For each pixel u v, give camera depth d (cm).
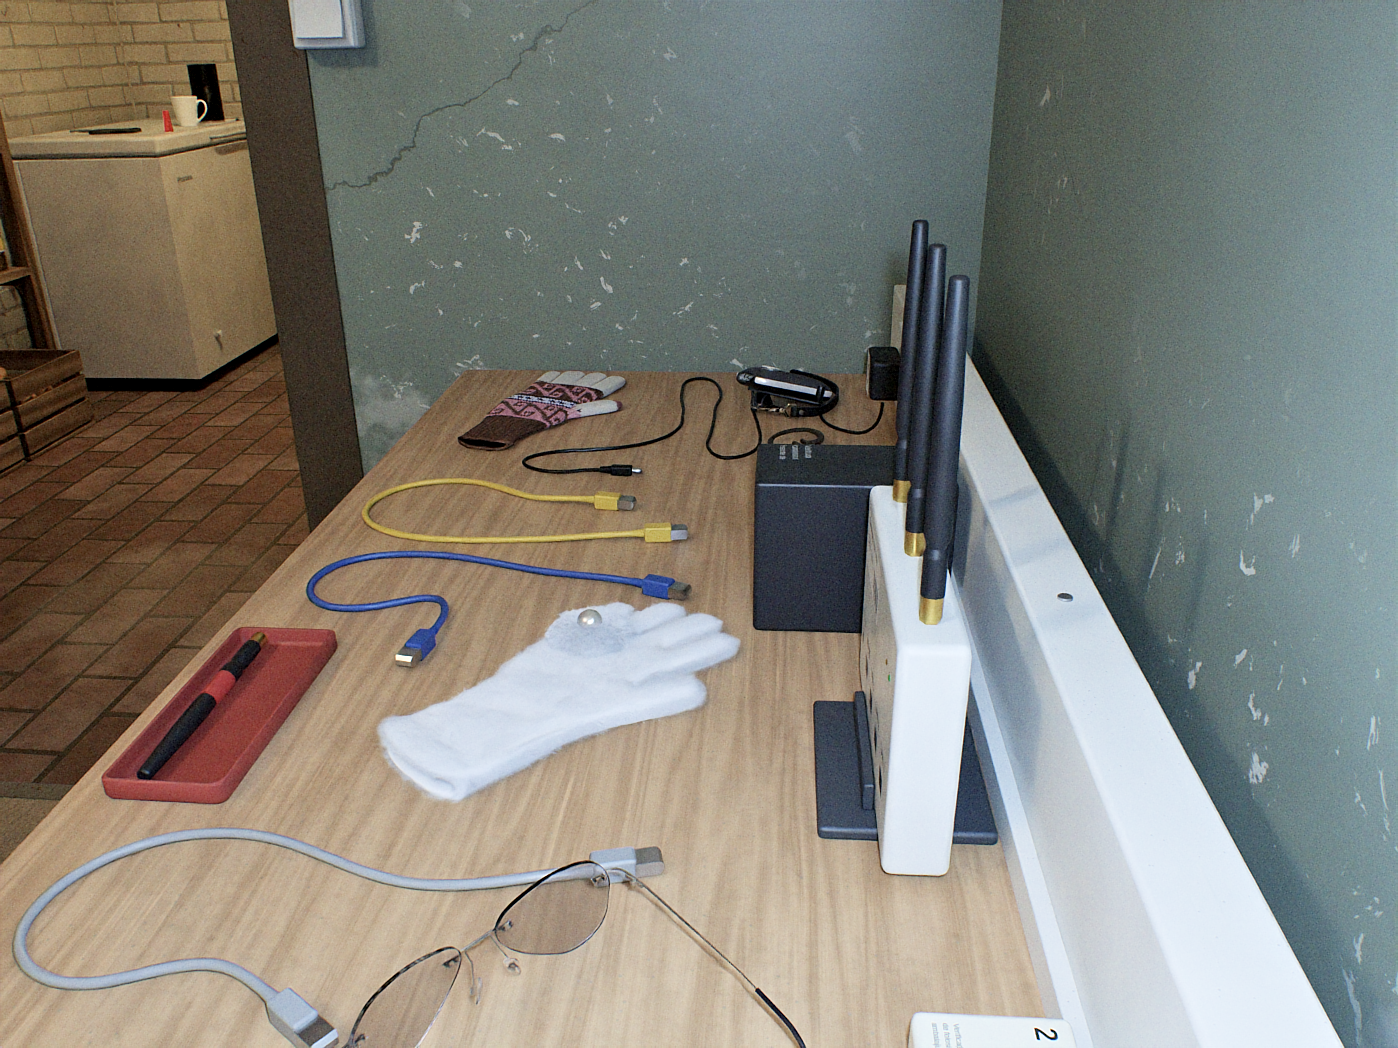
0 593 248.0
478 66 123.7
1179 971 33.9
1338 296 44.8
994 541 64.1
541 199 129.2
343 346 138.0
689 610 78.8
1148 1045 35.9
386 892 53.1
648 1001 47.0
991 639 64.3
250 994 47.4
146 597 245.6
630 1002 46.9
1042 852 50.9
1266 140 51.8
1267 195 51.7
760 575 74.1
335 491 146.2
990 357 120.7
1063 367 89.2
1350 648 43.3
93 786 60.8
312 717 66.9
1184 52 62.8
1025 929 49.9
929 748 49.3
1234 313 55.3
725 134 124.6
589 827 57.4
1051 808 49.5
